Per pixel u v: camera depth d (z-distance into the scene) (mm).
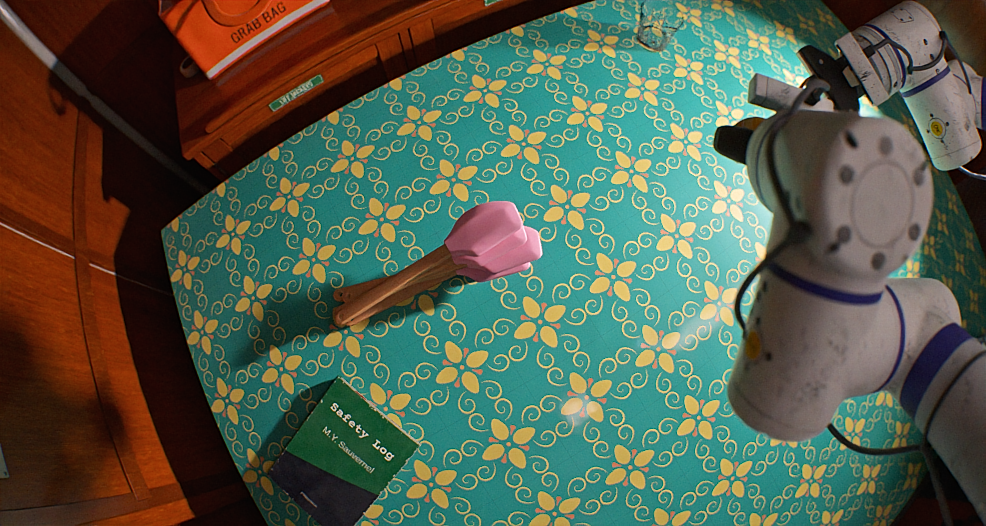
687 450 561
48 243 442
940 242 666
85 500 300
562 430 571
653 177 678
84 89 634
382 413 569
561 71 732
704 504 536
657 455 560
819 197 190
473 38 903
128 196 798
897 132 160
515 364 596
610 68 738
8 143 340
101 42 587
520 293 623
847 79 381
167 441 584
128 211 780
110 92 721
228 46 657
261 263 627
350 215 651
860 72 342
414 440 560
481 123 698
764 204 315
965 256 659
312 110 817
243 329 597
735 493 539
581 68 736
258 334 596
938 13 658
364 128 694
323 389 578
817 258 213
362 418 553
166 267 885
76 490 293
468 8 799
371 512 529
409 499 538
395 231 645
